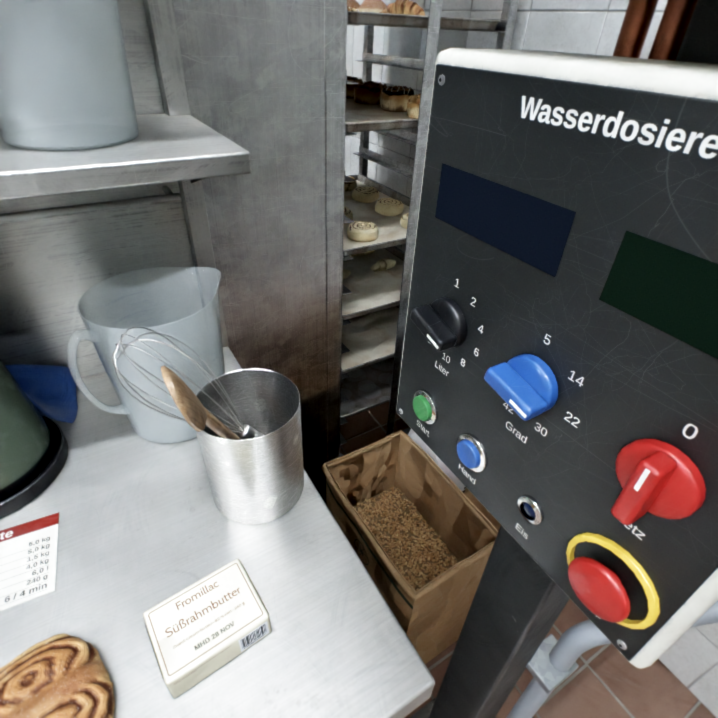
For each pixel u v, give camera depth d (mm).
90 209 595
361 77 1674
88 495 579
